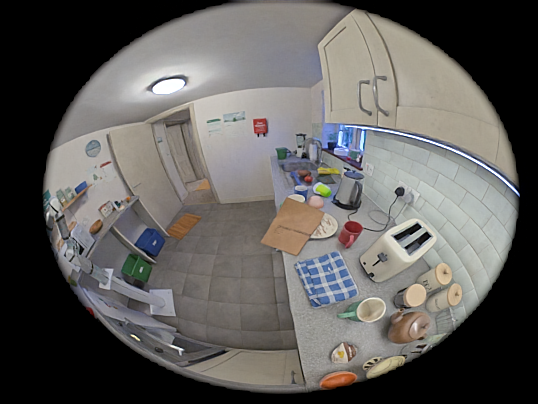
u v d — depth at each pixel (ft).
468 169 0.438
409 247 1.006
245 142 5.668
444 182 0.843
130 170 3.388
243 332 1.751
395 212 1.850
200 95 3.460
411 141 1.241
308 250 1.624
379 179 2.220
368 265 1.141
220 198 7.511
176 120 6.668
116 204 2.539
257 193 7.542
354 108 1.107
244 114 4.792
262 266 4.060
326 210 2.358
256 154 6.109
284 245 1.703
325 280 1.169
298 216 2.120
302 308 0.907
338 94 1.294
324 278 1.195
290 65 1.978
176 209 6.791
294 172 3.819
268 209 7.028
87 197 1.256
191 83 2.091
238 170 6.536
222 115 4.678
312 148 4.983
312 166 5.003
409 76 0.269
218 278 3.516
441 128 0.310
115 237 2.405
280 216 2.178
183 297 2.535
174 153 9.296
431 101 0.269
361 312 0.711
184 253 4.346
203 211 7.055
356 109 1.082
